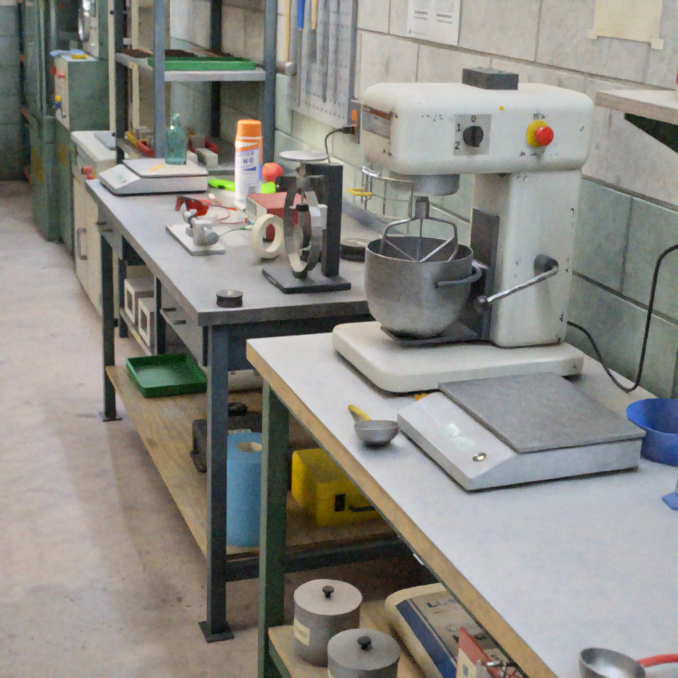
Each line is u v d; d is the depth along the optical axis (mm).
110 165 4878
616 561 1542
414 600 2493
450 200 2920
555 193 2132
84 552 3239
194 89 5262
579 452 1761
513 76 2068
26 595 3011
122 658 2763
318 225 2683
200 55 4451
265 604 2495
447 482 1756
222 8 4725
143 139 4582
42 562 3176
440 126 1992
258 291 2731
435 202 3001
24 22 6725
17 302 5455
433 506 1677
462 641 1505
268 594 2489
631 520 1658
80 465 3780
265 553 2457
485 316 2190
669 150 2081
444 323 2132
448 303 2109
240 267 2930
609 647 1345
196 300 2642
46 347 4866
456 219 2896
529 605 1428
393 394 2092
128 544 3294
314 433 2005
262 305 2625
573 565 1527
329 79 3597
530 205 2121
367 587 3124
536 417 1825
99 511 3479
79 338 4994
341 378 2167
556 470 1756
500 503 1695
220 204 3622
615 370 2295
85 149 5146
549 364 2165
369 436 1844
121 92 4698
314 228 2680
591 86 2297
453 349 2195
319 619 2347
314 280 2781
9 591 3026
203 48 5062
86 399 4330
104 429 4069
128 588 3068
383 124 2024
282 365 2221
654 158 2124
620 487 1761
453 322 2151
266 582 2478
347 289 2777
